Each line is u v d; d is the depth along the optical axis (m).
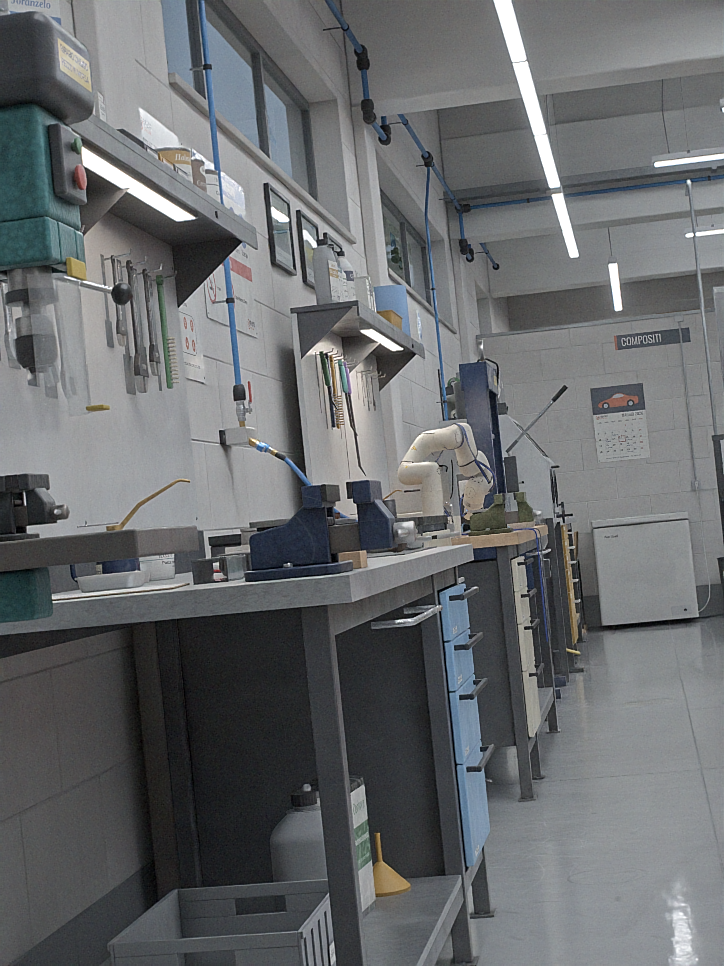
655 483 14.542
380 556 3.847
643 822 5.484
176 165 4.166
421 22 8.770
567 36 8.662
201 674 4.077
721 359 9.937
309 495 2.730
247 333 5.847
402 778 4.006
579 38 8.654
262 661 4.056
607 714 8.409
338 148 8.430
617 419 14.587
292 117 8.464
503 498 6.245
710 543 14.471
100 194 3.656
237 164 5.986
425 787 3.998
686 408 14.511
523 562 6.227
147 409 4.211
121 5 4.474
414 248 13.011
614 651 11.959
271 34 7.235
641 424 14.558
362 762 4.020
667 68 8.680
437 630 3.957
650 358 14.558
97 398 3.826
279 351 6.378
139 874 4.086
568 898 4.520
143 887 4.106
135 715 4.186
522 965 3.894
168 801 4.199
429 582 3.919
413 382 10.243
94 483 3.743
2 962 3.213
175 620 4.078
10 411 3.282
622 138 13.180
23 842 3.382
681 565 13.932
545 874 4.849
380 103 8.823
